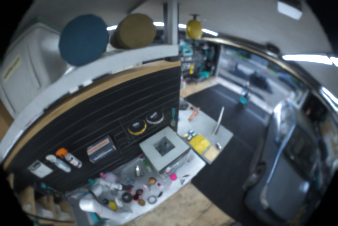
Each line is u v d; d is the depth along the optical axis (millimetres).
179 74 892
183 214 1192
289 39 243
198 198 1418
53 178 382
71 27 134
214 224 934
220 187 1521
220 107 3431
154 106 902
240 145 2220
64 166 402
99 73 284
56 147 394
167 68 768
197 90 4328
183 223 1045
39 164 246
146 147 908
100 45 258
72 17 206
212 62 5075
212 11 523
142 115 872
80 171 477
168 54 431
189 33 849
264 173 1023
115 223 538
